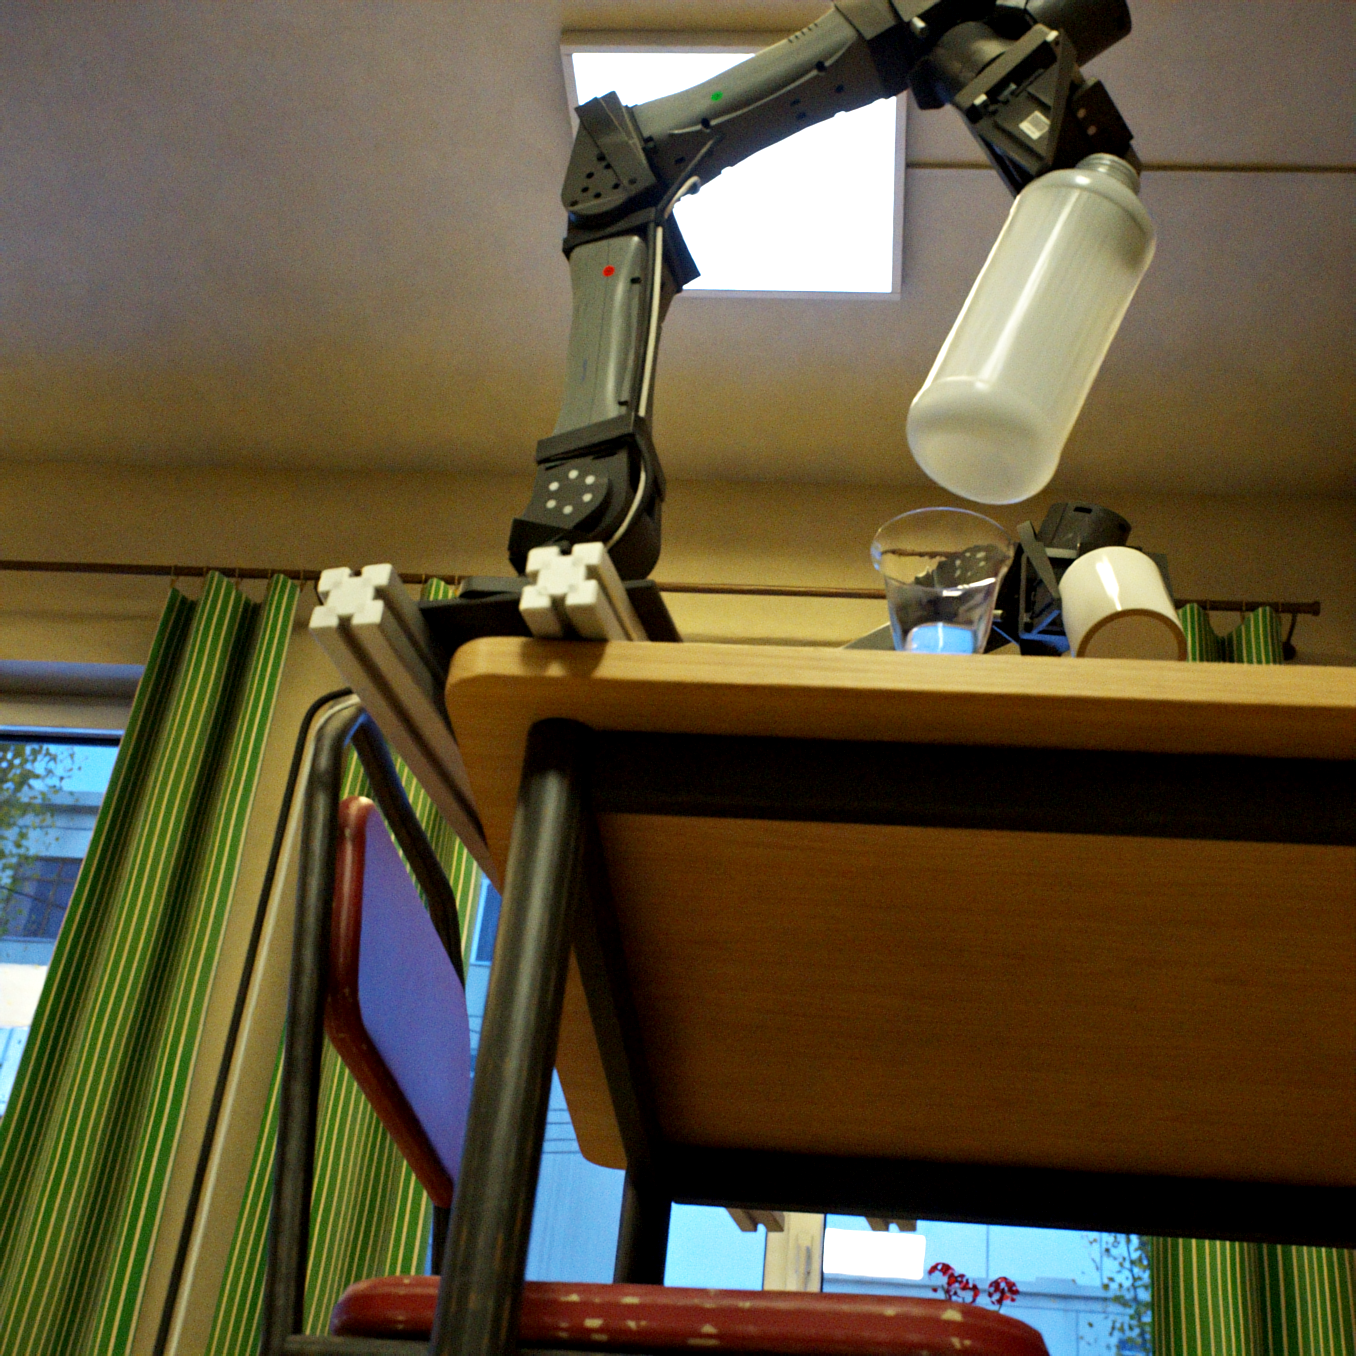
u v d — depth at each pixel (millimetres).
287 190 3831
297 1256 1040
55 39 3581
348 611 1044
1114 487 4329
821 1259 3570
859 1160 1521
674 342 4081
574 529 1169
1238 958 1199
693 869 1169
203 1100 3685
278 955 3843
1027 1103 1409
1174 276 3807
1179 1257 3326
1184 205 3660
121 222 3942
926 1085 1399
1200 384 4042
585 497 1176
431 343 4149
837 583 4250
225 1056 1065
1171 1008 1264
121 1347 3316
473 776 1104
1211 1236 1480
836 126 3538
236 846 3840
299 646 4252
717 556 4312
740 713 1026
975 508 4338
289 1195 1057
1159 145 3552
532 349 4136
